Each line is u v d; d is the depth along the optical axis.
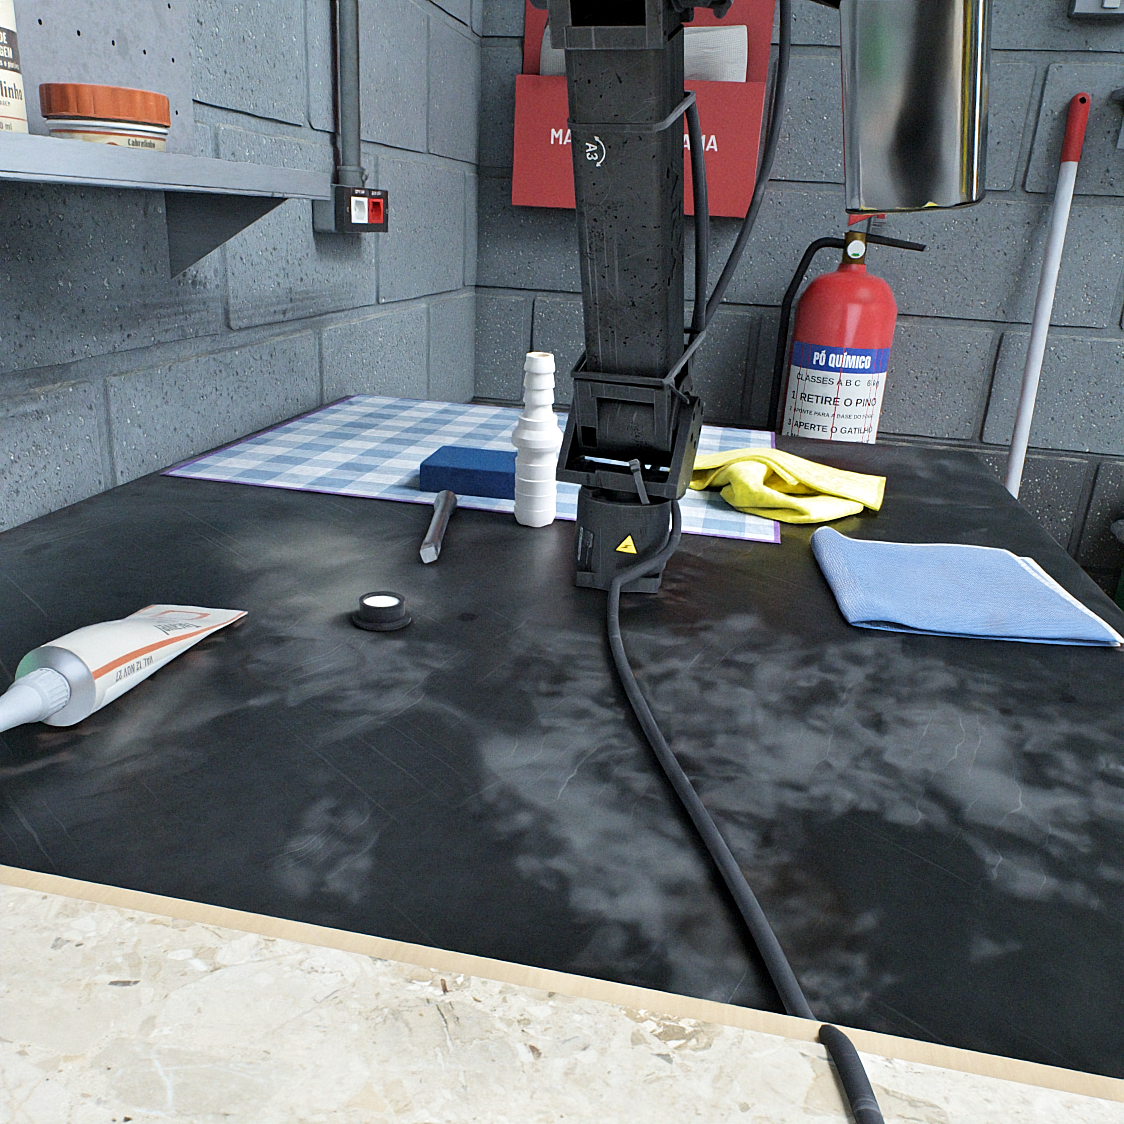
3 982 0.261
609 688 0.490
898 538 0.761
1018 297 1.574
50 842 0.350
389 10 1.221
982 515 0.839
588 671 0.507
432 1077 0.240
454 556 0.665
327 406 1.130
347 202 1.070
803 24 1.510
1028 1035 0.289
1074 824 0.397
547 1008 0.262
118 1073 0.236
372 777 0.401
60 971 0.265
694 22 1.536
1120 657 0.562
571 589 0.618
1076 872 0.366
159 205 0.805
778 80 0.586
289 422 1.036
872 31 0.758
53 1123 0.222
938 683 0.516
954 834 0.386
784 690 0.498
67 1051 0.241
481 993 0.266
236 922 0.291
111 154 0.530
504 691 0.480
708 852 0.366
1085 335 1.575
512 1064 0.244
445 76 1.456
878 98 0.781
